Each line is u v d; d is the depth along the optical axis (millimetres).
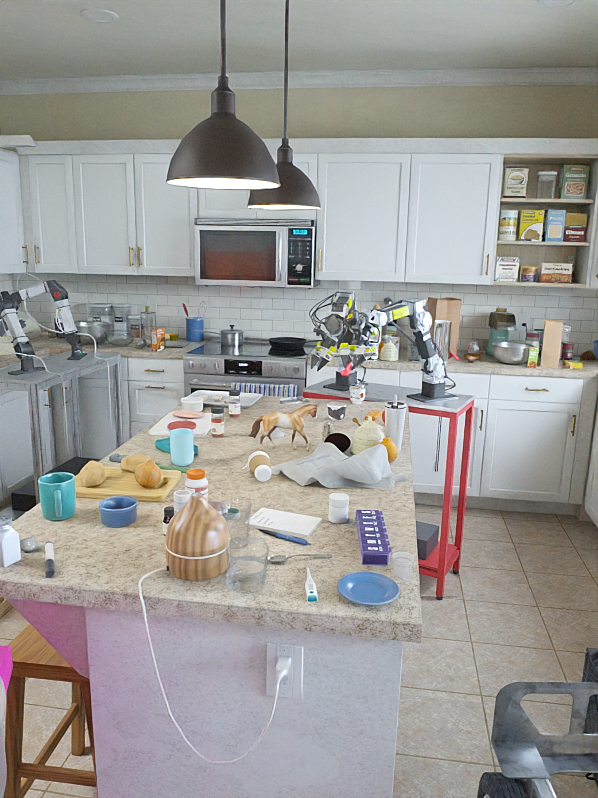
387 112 4034
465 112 3965
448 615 2789
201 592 1212
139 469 1671
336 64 3834
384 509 1620
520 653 2529
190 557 1233
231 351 4027
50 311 4676
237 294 4435
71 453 4209
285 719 1239
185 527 1237
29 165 4131
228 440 2174
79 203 4136
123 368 4018
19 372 3242
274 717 1242
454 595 2954
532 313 4164
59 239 4219
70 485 1509
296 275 3941
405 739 2069
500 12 2931
